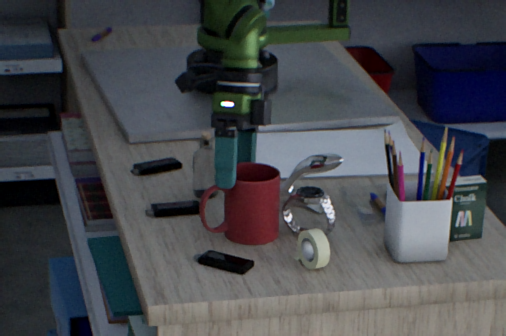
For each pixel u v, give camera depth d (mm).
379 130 2528
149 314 1912
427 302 2004
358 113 2570
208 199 2239
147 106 2567
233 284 1974
